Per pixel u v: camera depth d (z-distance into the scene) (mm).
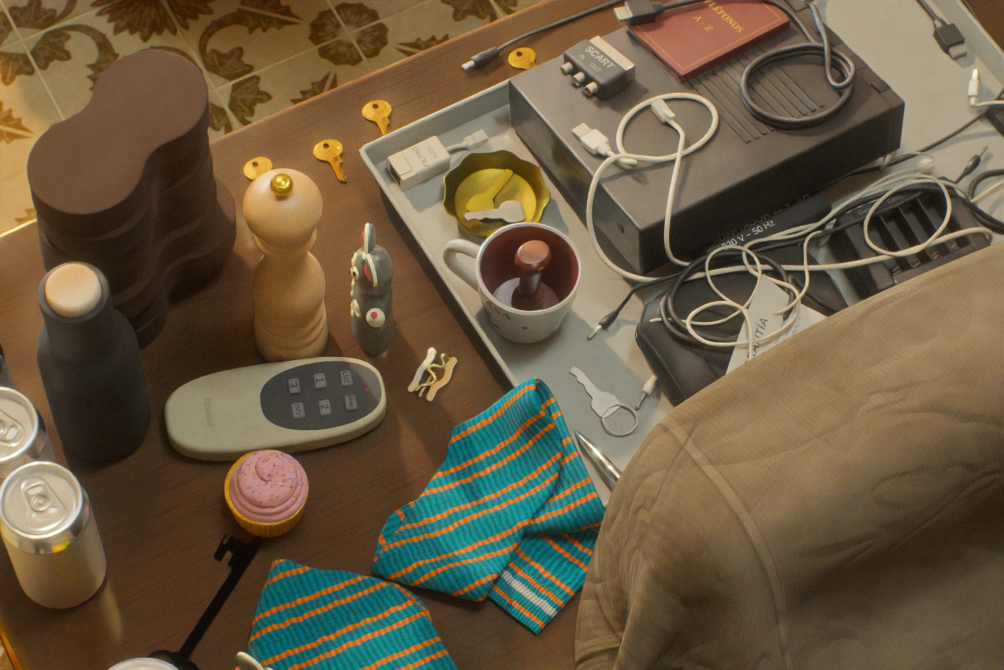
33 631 1583
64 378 1539
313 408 1660
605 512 1459
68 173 1523
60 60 2938
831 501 1388
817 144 1698
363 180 1783
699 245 1704
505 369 1668
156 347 1700
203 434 1644
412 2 3016
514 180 1769
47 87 2916
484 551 1621
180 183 1595
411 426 1680
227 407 1656
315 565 1621
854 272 1730
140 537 1623
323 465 1660
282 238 1530
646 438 1427
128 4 2989
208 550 1622
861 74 1743
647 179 1681
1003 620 1490
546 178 1778
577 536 1640
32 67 2931
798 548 1380
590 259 1744
